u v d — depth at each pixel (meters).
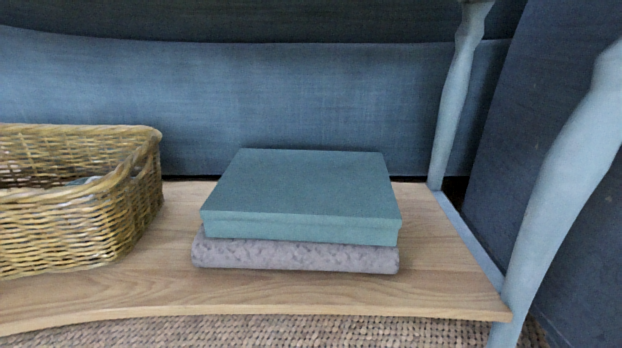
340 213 0.497
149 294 0.514
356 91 0.821
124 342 0.651
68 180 0.736
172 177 0.956
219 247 0.528
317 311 0.498
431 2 0.758
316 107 0.838
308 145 0.890
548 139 0.582
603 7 0.524
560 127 0.559
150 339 0.652
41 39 0.786
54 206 0.484
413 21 0.780
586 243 0.522
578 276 0.540
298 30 0.793
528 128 0.628
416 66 0.791
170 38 0.810
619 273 0.490
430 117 0.849
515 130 0.663
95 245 0.543
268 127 0.867
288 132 0.874
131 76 0.810
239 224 0.516
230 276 0.543
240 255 0.525
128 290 0.523
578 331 0.557
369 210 0.505
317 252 0.519
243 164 0.645
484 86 0.812
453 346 0.640
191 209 0.713
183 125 0.867
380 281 0.534
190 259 0.579
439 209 0.715
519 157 0.651
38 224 0.506
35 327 0.501
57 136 0.700
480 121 0.853
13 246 0.523
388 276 0.544
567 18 0.570
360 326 0.669
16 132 0.694
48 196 0.467
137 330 0.670
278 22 0.782
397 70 0.796
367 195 0.543
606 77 0.350
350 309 0.495
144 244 0.615
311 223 0.502
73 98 0.838
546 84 0.592
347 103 0.835
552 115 0.575
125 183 0.541
